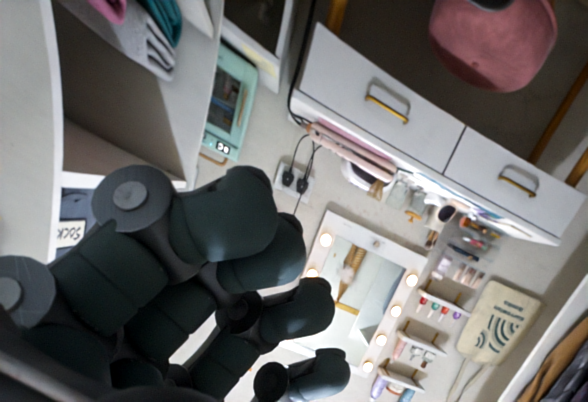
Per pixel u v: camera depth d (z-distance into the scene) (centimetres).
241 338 12.1
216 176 160.3
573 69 160.5
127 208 8.1
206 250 8.7
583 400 134.8
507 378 218.6
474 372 214.5
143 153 115.5
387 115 119.7
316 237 170.5
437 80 155.2
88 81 108.8
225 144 132.9
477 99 159.4
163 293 10.2
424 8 147.2
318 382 12.6
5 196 47.8
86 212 65.8
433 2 147.0
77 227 64.7
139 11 83.6
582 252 191.5
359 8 144.8
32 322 7.4
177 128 113.8
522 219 137.5
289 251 10.2
